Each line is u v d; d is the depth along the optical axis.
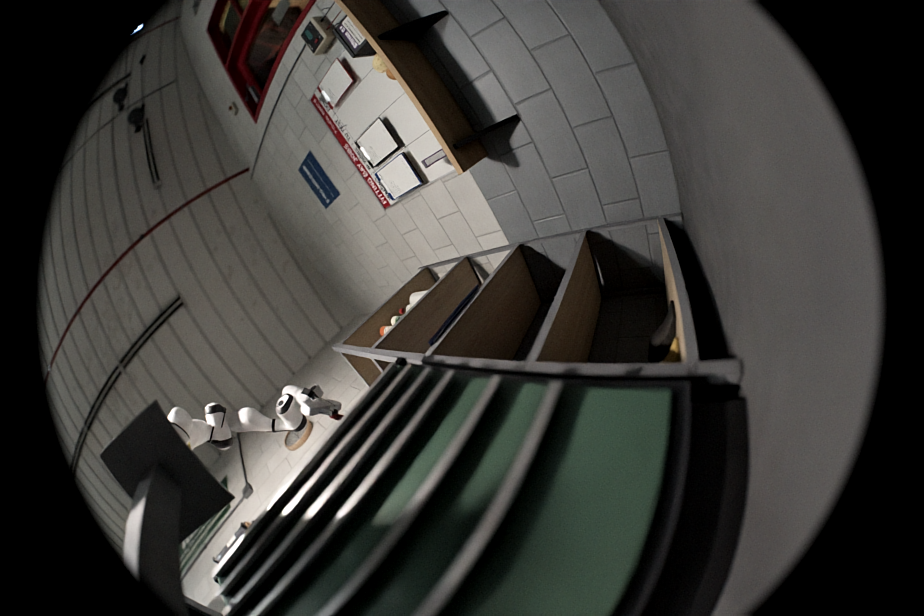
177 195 1.634
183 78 1.090
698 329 0.837
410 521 0.352
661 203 0.952
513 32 0.693
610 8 0.381
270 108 1.476
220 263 2.182
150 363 1.377
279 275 2.768
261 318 2.574
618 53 0.578
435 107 0.944
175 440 0.310
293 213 2.494
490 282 1.280
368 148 1.427
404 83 0.821
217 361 2.089
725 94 0.149
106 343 0.847
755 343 0.254
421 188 1.546
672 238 1.030
